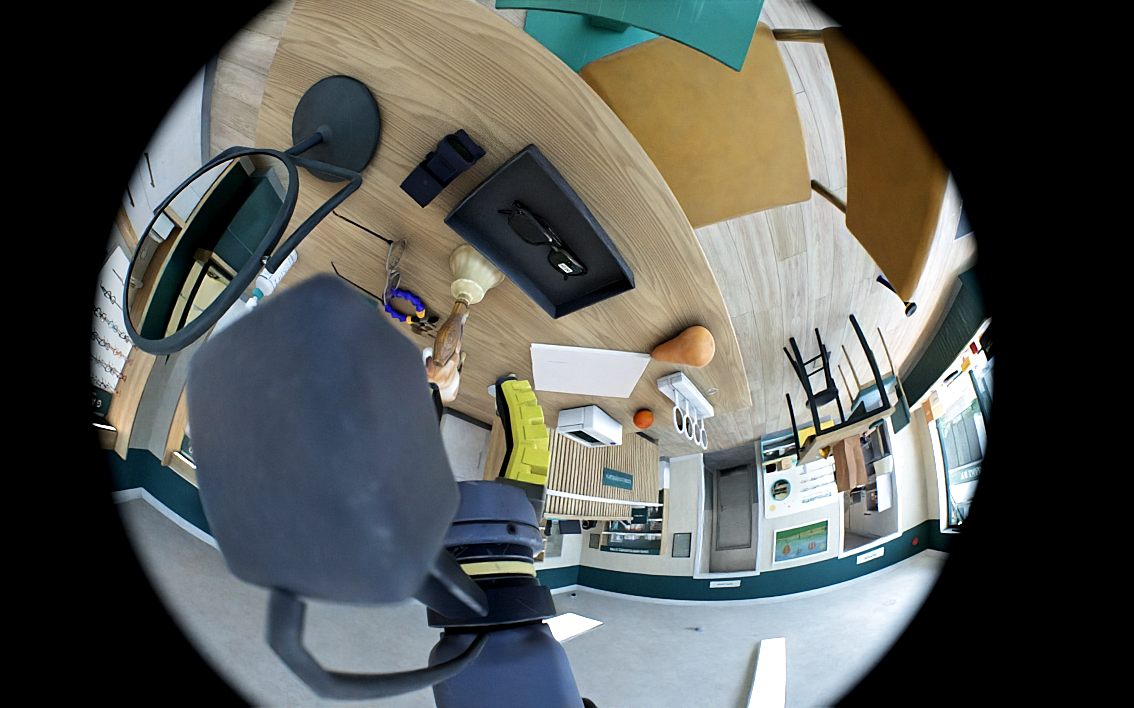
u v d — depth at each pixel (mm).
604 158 209
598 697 817
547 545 4033
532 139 200
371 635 1135
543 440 127
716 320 375
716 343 423
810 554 1701
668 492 3974
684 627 1864
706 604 2401
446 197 264
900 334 790
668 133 336
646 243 289
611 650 1597
